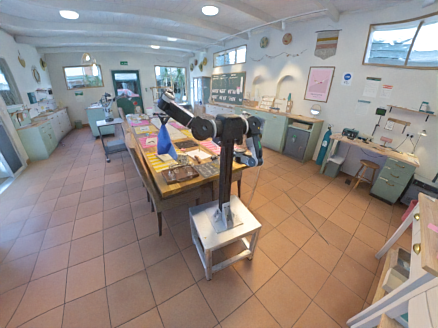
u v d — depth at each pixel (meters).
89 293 0.931
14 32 2.449
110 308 0.873
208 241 0.953
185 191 1.420
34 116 3.123
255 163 0.833
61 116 4.212
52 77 4.306
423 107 1.585
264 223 1.682
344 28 2.153
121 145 2.944
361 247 1.362
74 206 1.724
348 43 2.193
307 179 2.565
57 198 1.816
